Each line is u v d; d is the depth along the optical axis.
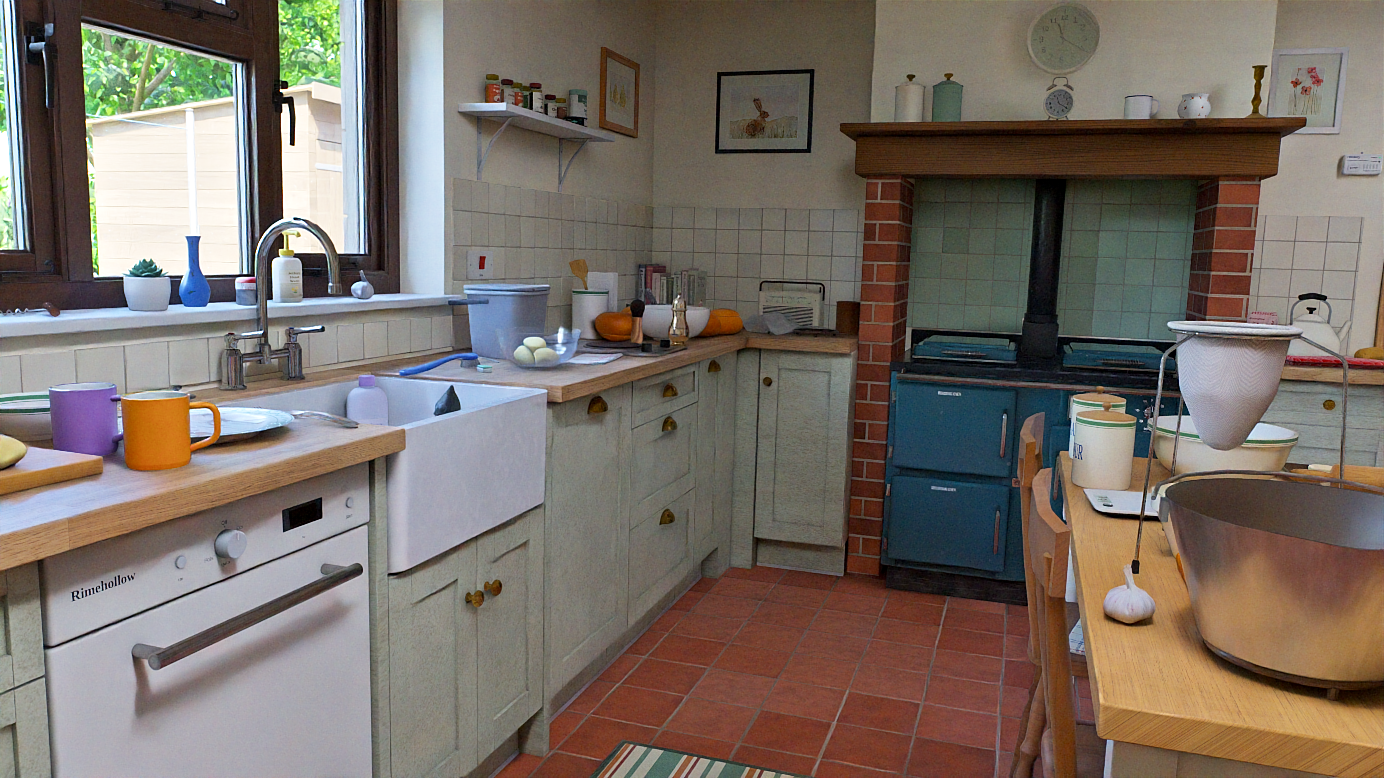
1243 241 3.309
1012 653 3.121
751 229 4.308
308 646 1.572
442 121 2.842
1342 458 1.456
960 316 4.069
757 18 4.199
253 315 2.146
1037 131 3.382
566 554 2.470
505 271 3.224
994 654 3.111
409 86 2.863
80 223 1.942
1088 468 2.037
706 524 3.591
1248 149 3.238
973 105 3.551
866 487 3.820
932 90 3.589
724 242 4.353
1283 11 3.584
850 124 3.521
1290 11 3.577
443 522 1.877
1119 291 3.865
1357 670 1.049
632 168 4.199
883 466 3.790
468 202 2.983
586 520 2.572
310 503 1.547
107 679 1.220
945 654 3.100
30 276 1.856
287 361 2.220
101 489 1.222
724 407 3.688
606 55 3.827
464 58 2.922
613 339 3.364
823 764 2.410
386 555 1.737
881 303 3.719
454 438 1.889
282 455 1.446
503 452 2.075
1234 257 3.323
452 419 1.876
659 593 3.131
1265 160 3.226
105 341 1.843
